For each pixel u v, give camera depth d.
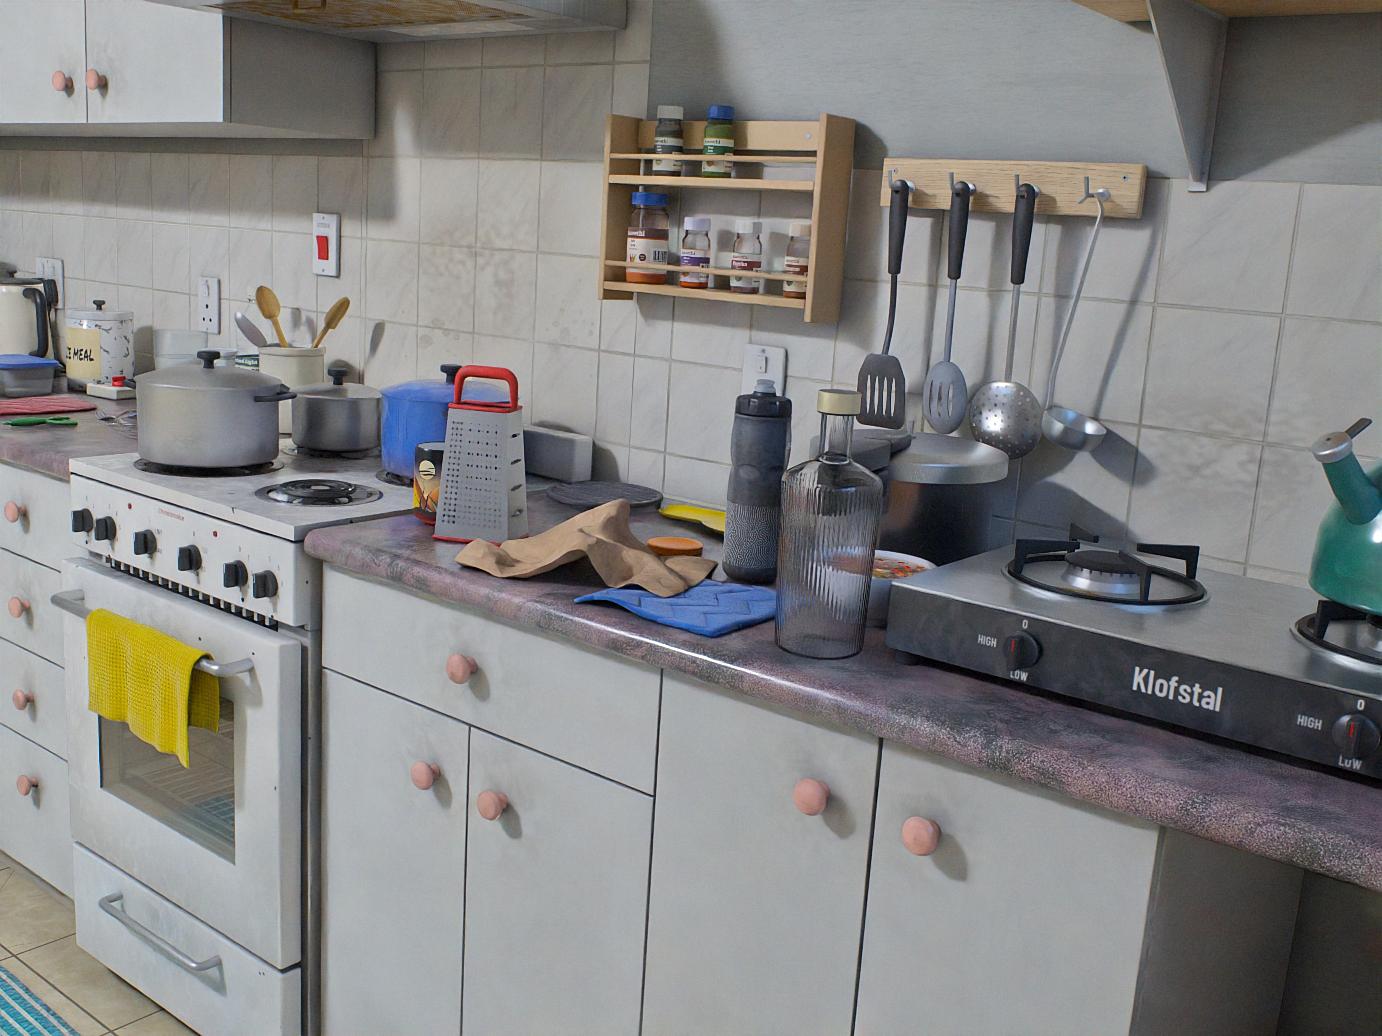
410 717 1.764
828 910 1.380
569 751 1.587
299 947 1.948
